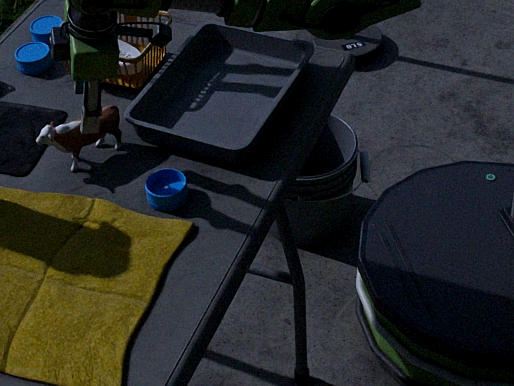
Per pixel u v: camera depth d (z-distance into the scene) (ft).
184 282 4.324
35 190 4.852
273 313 7.251
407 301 6.172
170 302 4.241
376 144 8.625
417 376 6.297
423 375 6.257
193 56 5.555
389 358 6.480
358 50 9.486
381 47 9.623
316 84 5.359
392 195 6.911
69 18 4.148
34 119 5.267
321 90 5.315
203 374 6.875
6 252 4.519
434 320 6.044
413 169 8.346
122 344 4.065
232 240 4.500
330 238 7.727
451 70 9.374
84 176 4.907
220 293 4.267
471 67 9.389
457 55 9.552
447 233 6.596
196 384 6.815
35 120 5.260
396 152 8.526
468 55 9.539
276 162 4.891
